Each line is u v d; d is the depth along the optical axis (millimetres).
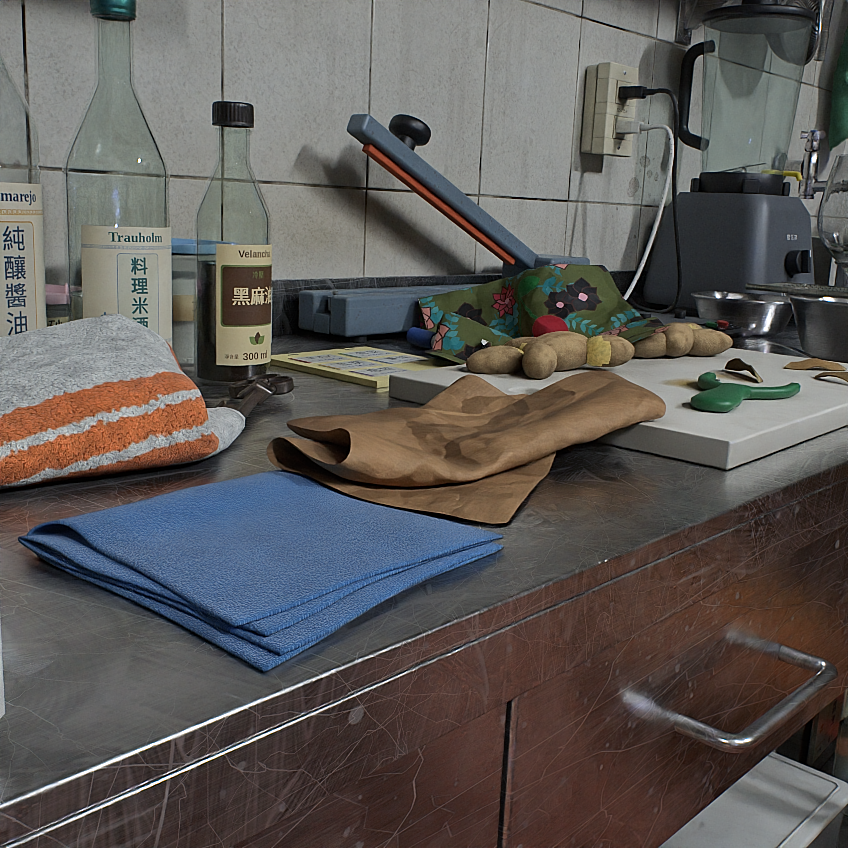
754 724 531
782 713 547
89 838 260
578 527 473
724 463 593
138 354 554
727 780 605
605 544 450
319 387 797
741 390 713
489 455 546
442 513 476
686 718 534
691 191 1551
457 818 400
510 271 1319
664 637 508
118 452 503
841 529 675
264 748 301
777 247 1471
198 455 536
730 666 577
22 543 399
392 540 418
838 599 696
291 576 373
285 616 342
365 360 905
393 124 1090
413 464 505
